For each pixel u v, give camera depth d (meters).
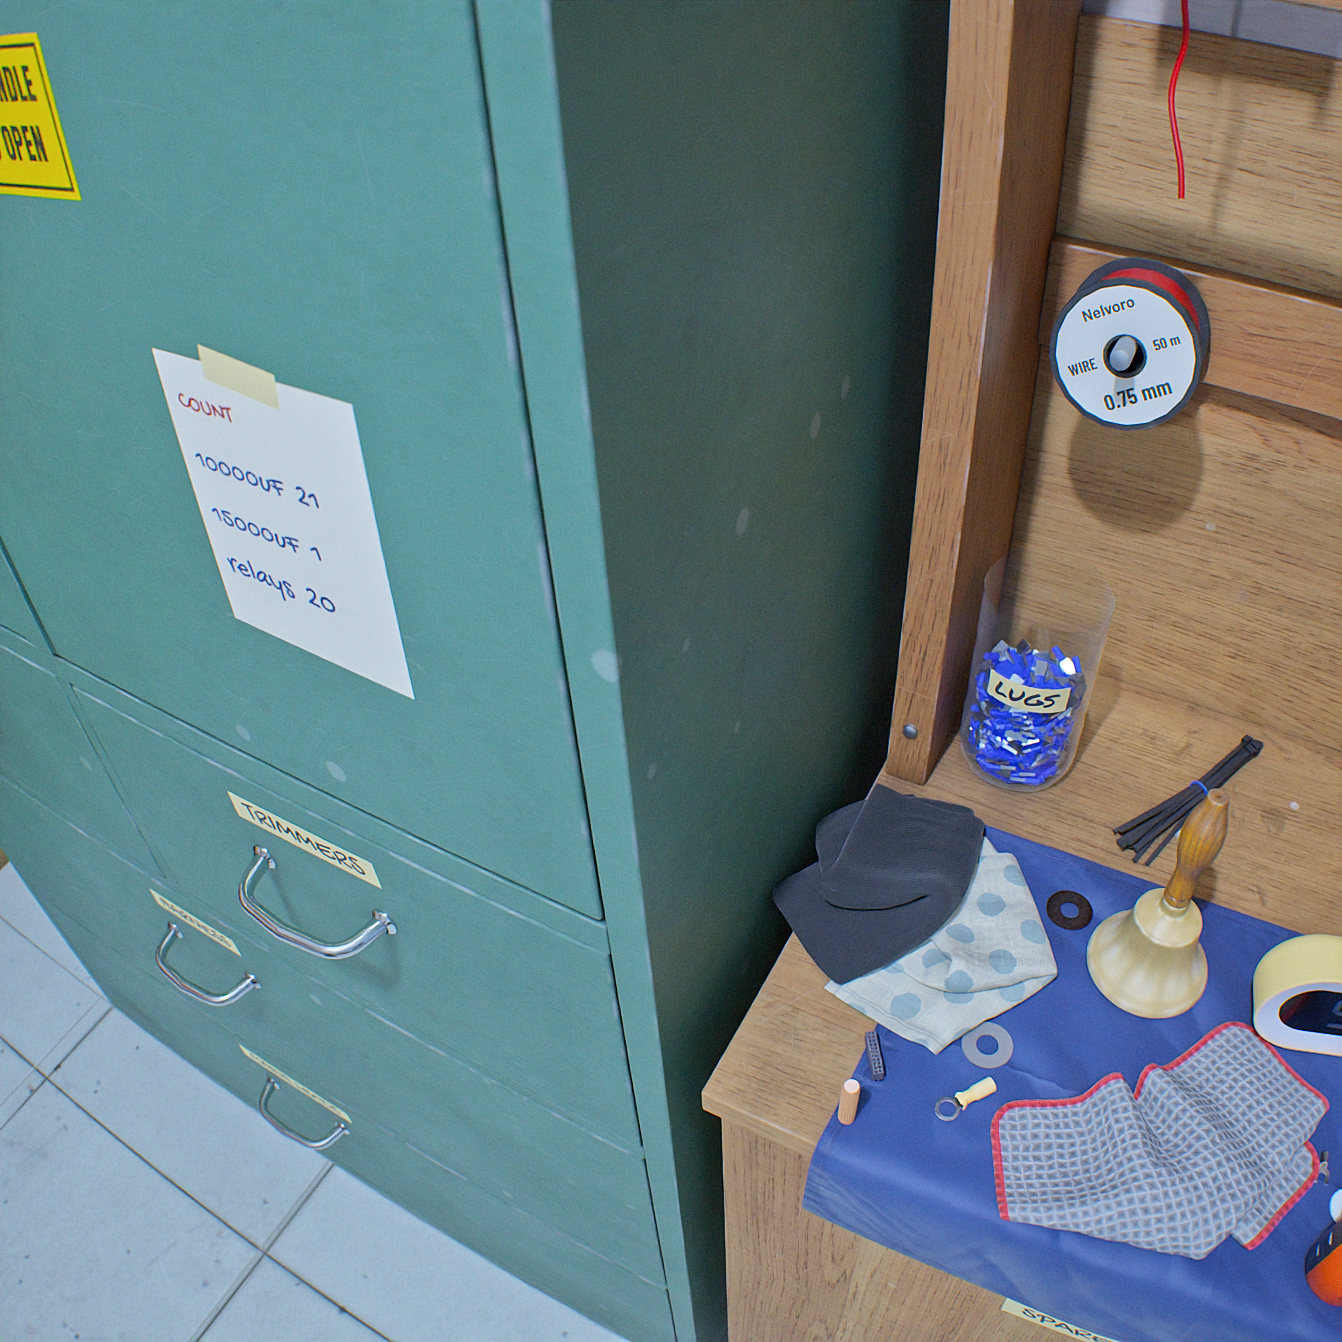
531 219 0.319
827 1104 0.619
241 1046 1.218
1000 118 0.488
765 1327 0.933
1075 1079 0.615
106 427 0.519
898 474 0.725
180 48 0.341
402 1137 1.087
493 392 0.371
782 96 0.411
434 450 0.405
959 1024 0.636
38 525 0.634
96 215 0.420
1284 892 0.701
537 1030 0.700
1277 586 0.744
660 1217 0.827
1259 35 0.558
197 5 0.325
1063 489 0.792
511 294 0.345
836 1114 0.612
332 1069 1.051
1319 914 0.684
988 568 0.780
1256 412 0.678
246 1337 1.249
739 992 0.747
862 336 0.580
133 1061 1.560
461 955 0.685
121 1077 1.539
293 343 0.407
